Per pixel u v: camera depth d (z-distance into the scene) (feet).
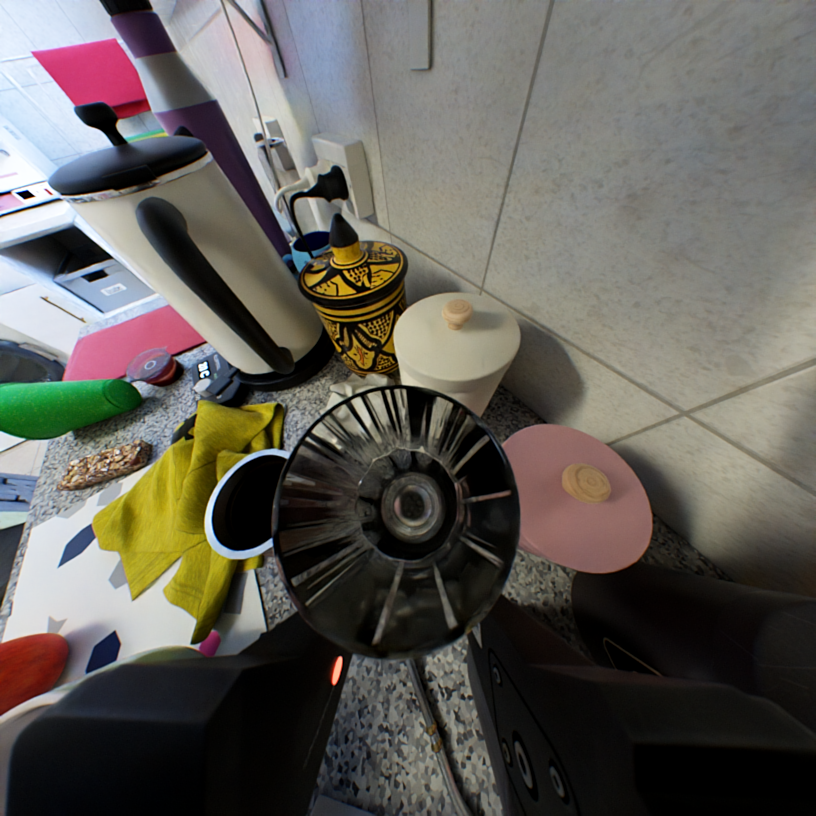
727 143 0.280
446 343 0.465
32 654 0.542
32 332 3.736
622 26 0.296
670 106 0.298
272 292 0.775
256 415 0.923
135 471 0.896
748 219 0.295
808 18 0.216
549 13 0.339
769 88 0.245
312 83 0.920
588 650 0.526
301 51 0.870
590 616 0.500
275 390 1.019
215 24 1.437
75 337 4.054
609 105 0.339
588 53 0.329
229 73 1.720
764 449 0.396
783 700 0.243
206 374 1.058
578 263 0.481
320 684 0.180
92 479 0.856
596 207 0.410
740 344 0.356
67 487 0.845
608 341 0.513
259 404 0.959
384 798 0.452
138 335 1.356
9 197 3.254
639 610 0.404
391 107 0.664
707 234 0.327
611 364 0.534
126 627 0.634
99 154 0.496
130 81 2.861
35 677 0.532
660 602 0.384
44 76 3.242
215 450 0.789
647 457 0.583
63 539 0.780
